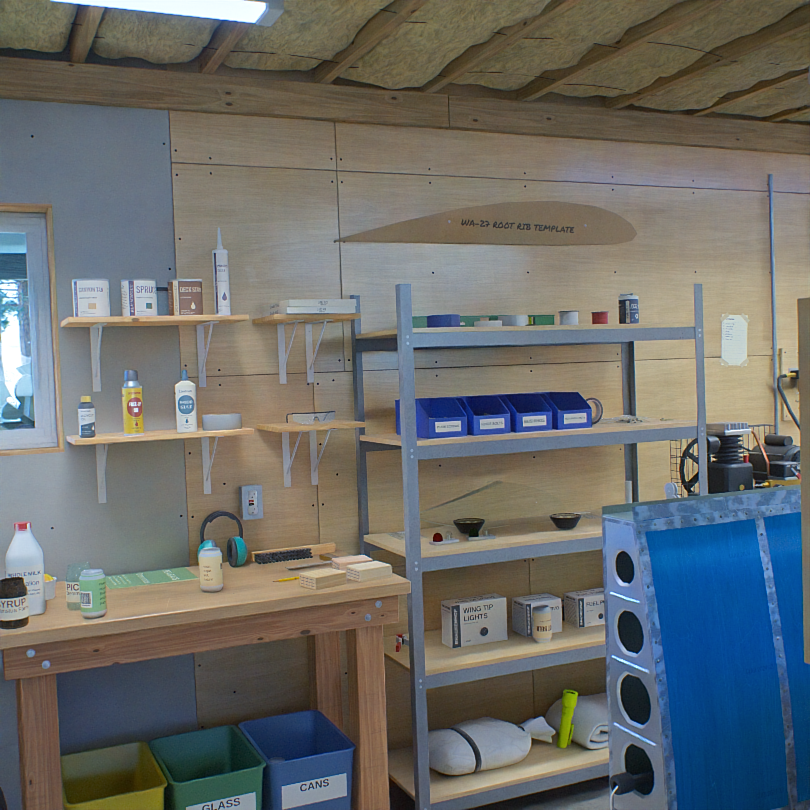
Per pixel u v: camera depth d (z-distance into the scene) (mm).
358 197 3550
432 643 3509
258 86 3353
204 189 3327
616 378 4016
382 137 3584
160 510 3287
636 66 3504
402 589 2957
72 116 3152
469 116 3678
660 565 1756
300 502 3483
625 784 1776
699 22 3065
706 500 1824
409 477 3157
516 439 3318
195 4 2429
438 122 3627
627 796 1815
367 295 3571
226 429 3131
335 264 3520
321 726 3272
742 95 3833
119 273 3219
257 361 3411
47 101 3115
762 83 3736
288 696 3478
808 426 1368
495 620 3503
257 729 3254
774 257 4301
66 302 3155
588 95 3827
